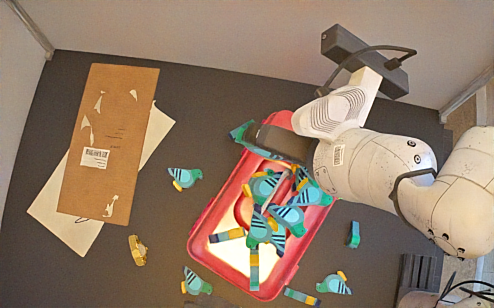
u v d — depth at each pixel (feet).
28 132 3.539
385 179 1.097
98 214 3.351
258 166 2.863
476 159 0.889
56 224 3.341
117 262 3.277
